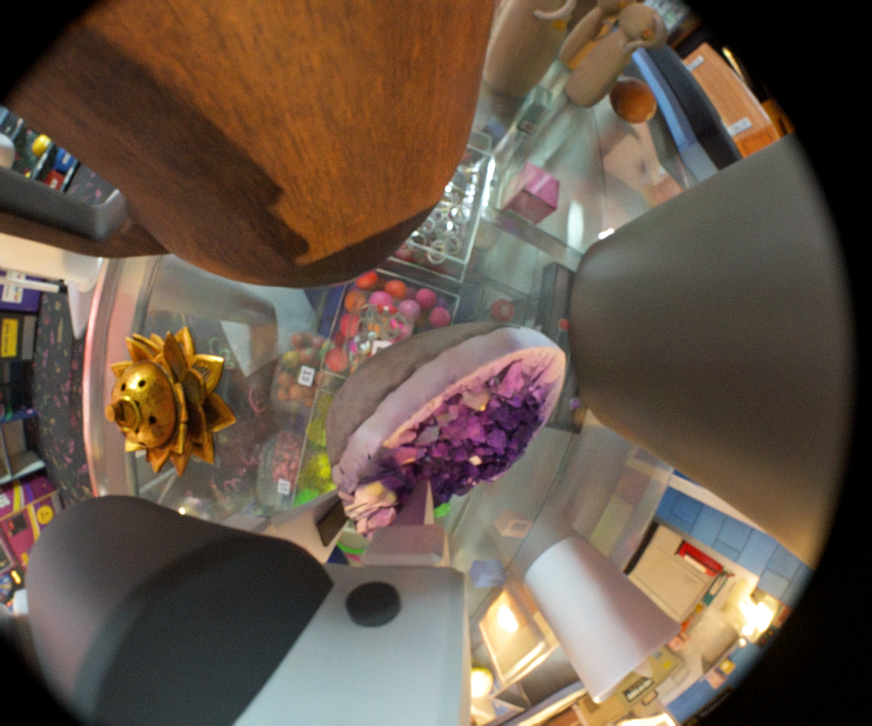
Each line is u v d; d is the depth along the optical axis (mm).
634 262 82
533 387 72
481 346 57
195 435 119
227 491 1112
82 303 237
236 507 1121
